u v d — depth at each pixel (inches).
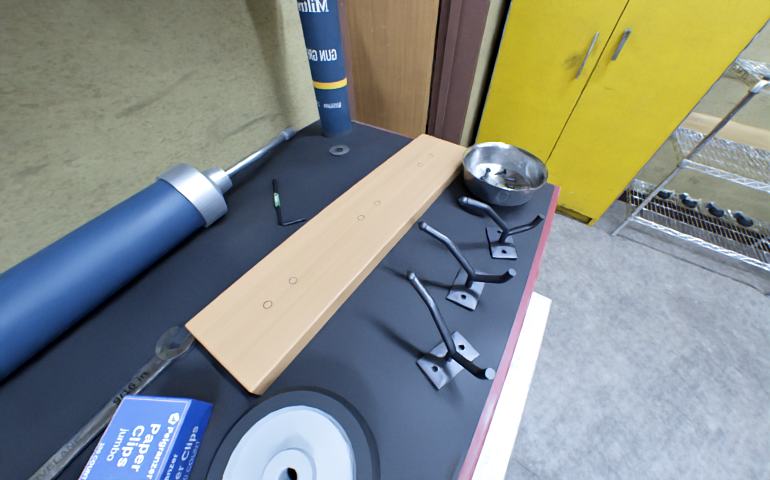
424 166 13.51
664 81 38.30
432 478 6.29
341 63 13.77
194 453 6.27
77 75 8.55
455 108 52.03
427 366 7.92
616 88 42.01
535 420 36.60
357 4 45.61
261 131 16.08
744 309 48.72
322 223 10.74
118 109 9.89
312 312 8.27
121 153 10.57
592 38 39.29
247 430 5.74
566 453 34.04
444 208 12.61
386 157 15.32
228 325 7.89
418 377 7.84
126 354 7.89
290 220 11.63
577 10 37.95
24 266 6.98
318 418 6.15
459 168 13.92
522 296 9.81
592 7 36.89
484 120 57.71
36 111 8.10
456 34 42.46
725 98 46.43
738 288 51.97
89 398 7.05
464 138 60.51
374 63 52.10
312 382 7.65
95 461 5.34
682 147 54.92
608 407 37.64
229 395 7.32
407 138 16.85
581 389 39.27
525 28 42.73
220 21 11.55
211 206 10.43
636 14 35.07
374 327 8.81
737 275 54.21
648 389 39.24
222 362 7.20
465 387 7.68
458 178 14.20
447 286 9.88
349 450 5.78
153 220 8.95
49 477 5.74
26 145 8.21
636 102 41.85
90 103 9.13
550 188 13.97
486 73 53.67
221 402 7.19
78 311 7.80
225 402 7.20
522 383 9.25
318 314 8.23
